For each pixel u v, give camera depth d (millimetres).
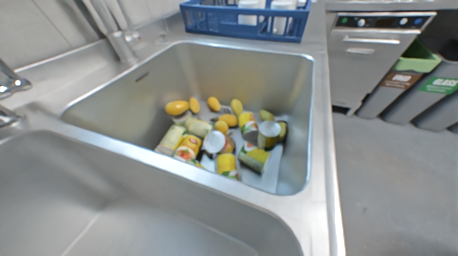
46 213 373
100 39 473
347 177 1136
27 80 333
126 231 448
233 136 664
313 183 224
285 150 548
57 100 373
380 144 1323
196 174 237
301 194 214
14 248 345
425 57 1172
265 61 570
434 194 1061
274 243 259
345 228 934
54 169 365
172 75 635
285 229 198
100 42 463
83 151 331
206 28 699
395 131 1413
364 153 1267
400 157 1240
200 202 295
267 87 640
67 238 423
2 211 318
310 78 452
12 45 345
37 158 337
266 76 609
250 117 637
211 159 591
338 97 1429
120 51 473
